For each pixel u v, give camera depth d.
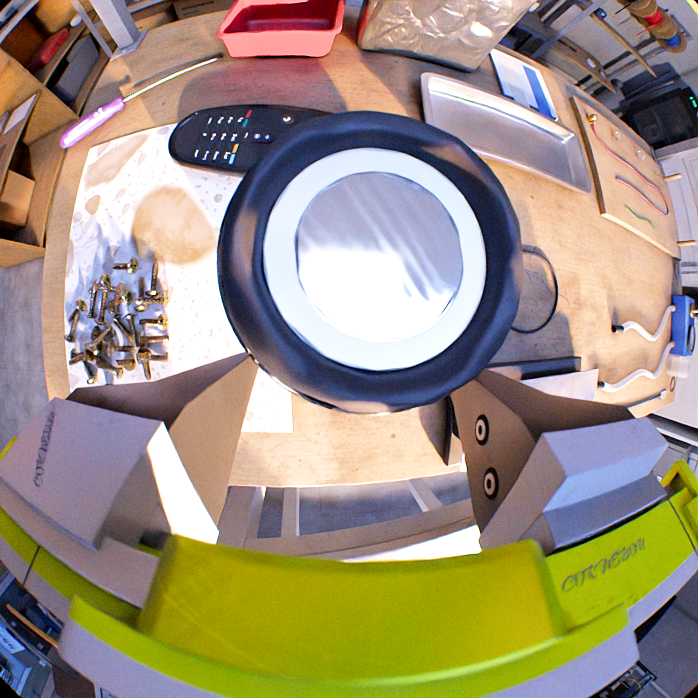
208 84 0.191
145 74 0.172
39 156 0.662
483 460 0.070
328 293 0.063
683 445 0.726
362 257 0.063
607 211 0.258
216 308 0.218
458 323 0.068
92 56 0.553
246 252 0.053
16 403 0.861
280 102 0.206
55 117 0.577
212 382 0.070
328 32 0.161
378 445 0.250
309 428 0.240
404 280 0.066
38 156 0.660
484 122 0.232
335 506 1.172
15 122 0.326
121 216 0.195
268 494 1.124
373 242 0.064
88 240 0.190
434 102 0.223
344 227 0.062
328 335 0.064
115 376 0.208
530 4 0.089
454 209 0.066
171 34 0.165
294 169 0.056
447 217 0.066
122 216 0.195
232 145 0.185
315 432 0.241
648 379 0.317
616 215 0.261
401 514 1.226
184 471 0.052
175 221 0.205
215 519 0.064
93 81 0.657
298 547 0.264
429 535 0.260
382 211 0.063
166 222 0.204
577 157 0.241
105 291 0.185
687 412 0.731
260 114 0.184
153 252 0.205
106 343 0.204
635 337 0.299
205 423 0.064
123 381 0.210
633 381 0.307
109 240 0.195
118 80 0.165
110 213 0.192
